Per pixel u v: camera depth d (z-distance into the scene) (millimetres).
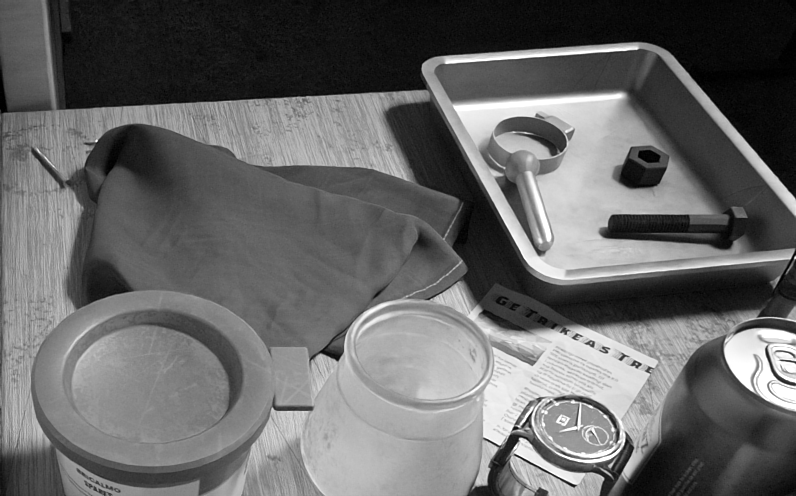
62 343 429
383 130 675
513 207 619
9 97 688
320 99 698
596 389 527
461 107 685
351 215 591
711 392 379
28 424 510
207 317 440
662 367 538
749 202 597
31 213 617
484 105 687
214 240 567
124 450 393
